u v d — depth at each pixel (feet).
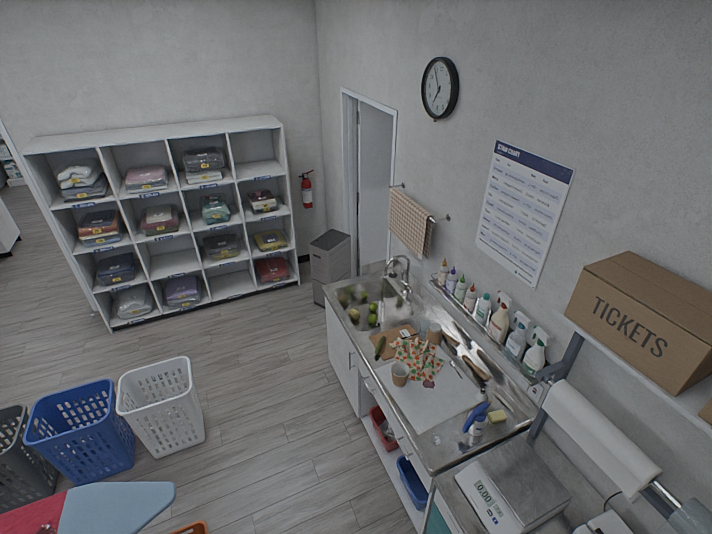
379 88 8.461
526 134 5.059
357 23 8.707
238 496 7.955
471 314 6.839
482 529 4.919
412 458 6.290
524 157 5.161
